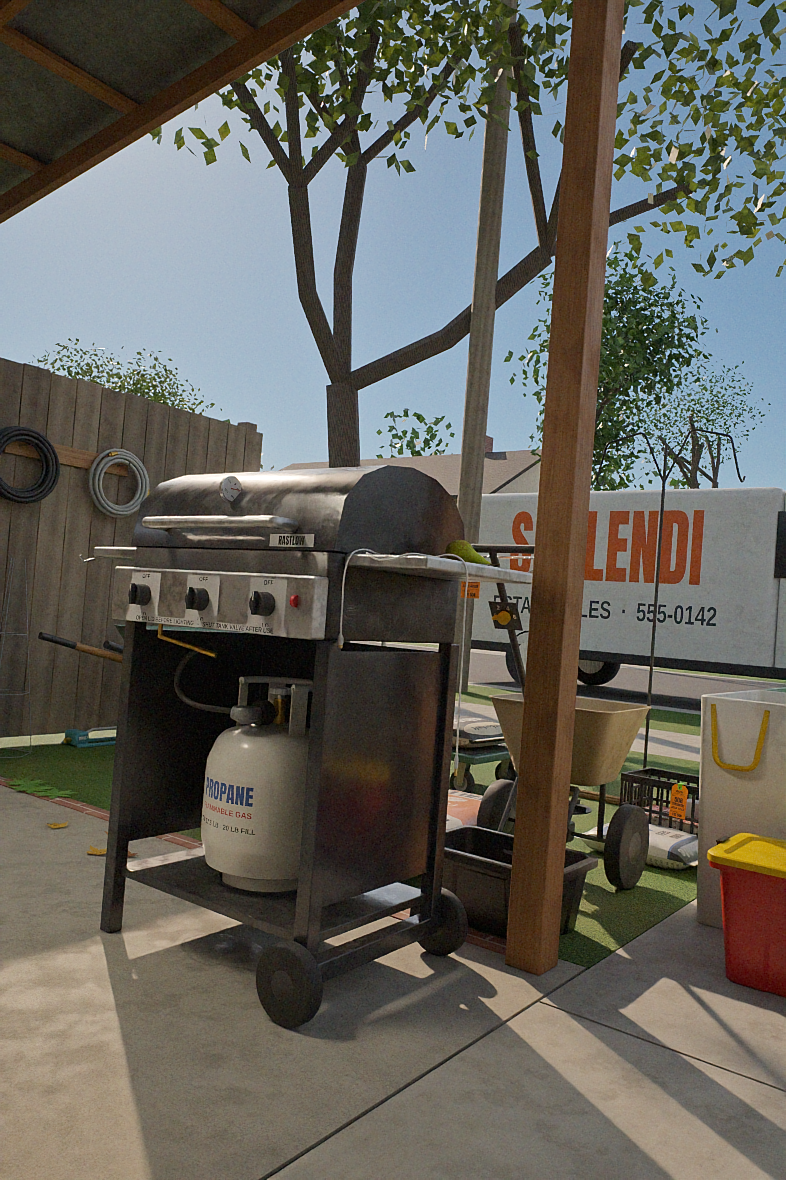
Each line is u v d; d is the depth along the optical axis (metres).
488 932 2.212
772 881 1.925
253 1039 1.582
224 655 2.280
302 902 1.674
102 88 3.118
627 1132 1.378
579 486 2.010
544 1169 1.269
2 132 3.393
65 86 3.142
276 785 1.872
